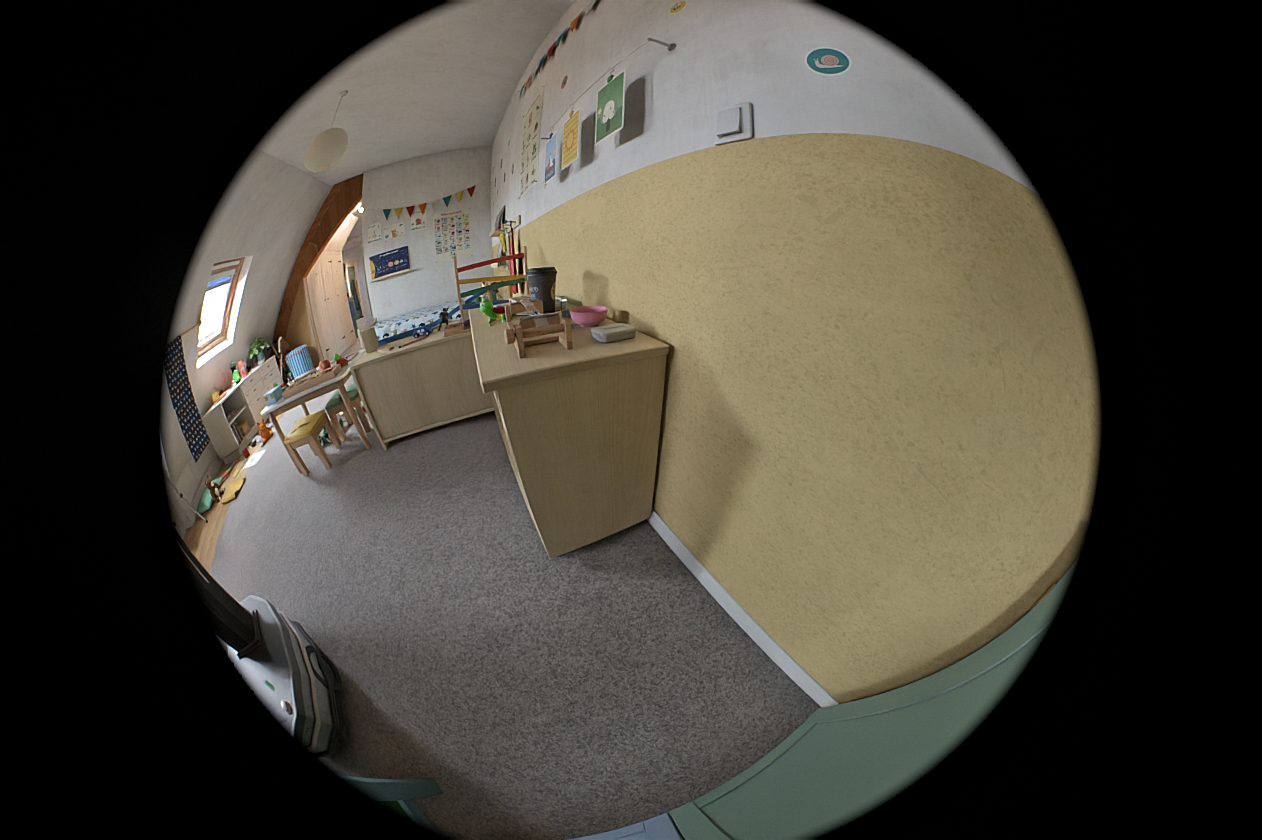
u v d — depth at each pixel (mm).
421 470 1107
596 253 774
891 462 267
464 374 1294
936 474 208
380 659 392
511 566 780
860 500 316
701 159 351
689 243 465
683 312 546
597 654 569
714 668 525
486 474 1125
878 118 91
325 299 2363
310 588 461
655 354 590
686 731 374
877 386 268
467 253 2900
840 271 262
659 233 521
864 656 287
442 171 2066
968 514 162
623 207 588
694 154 356
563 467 627
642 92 346
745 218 346
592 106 501
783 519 458
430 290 2885
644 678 512
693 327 536
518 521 936
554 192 916
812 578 411
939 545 198
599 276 801
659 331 635
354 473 1023
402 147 1345
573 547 805
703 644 589
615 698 462
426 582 671
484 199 2600
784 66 117
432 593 645
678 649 582
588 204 723
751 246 361
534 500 631
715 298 463
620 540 895
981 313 119
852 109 109
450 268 2885
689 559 781
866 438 296
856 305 261
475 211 2637
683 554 805
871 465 295
